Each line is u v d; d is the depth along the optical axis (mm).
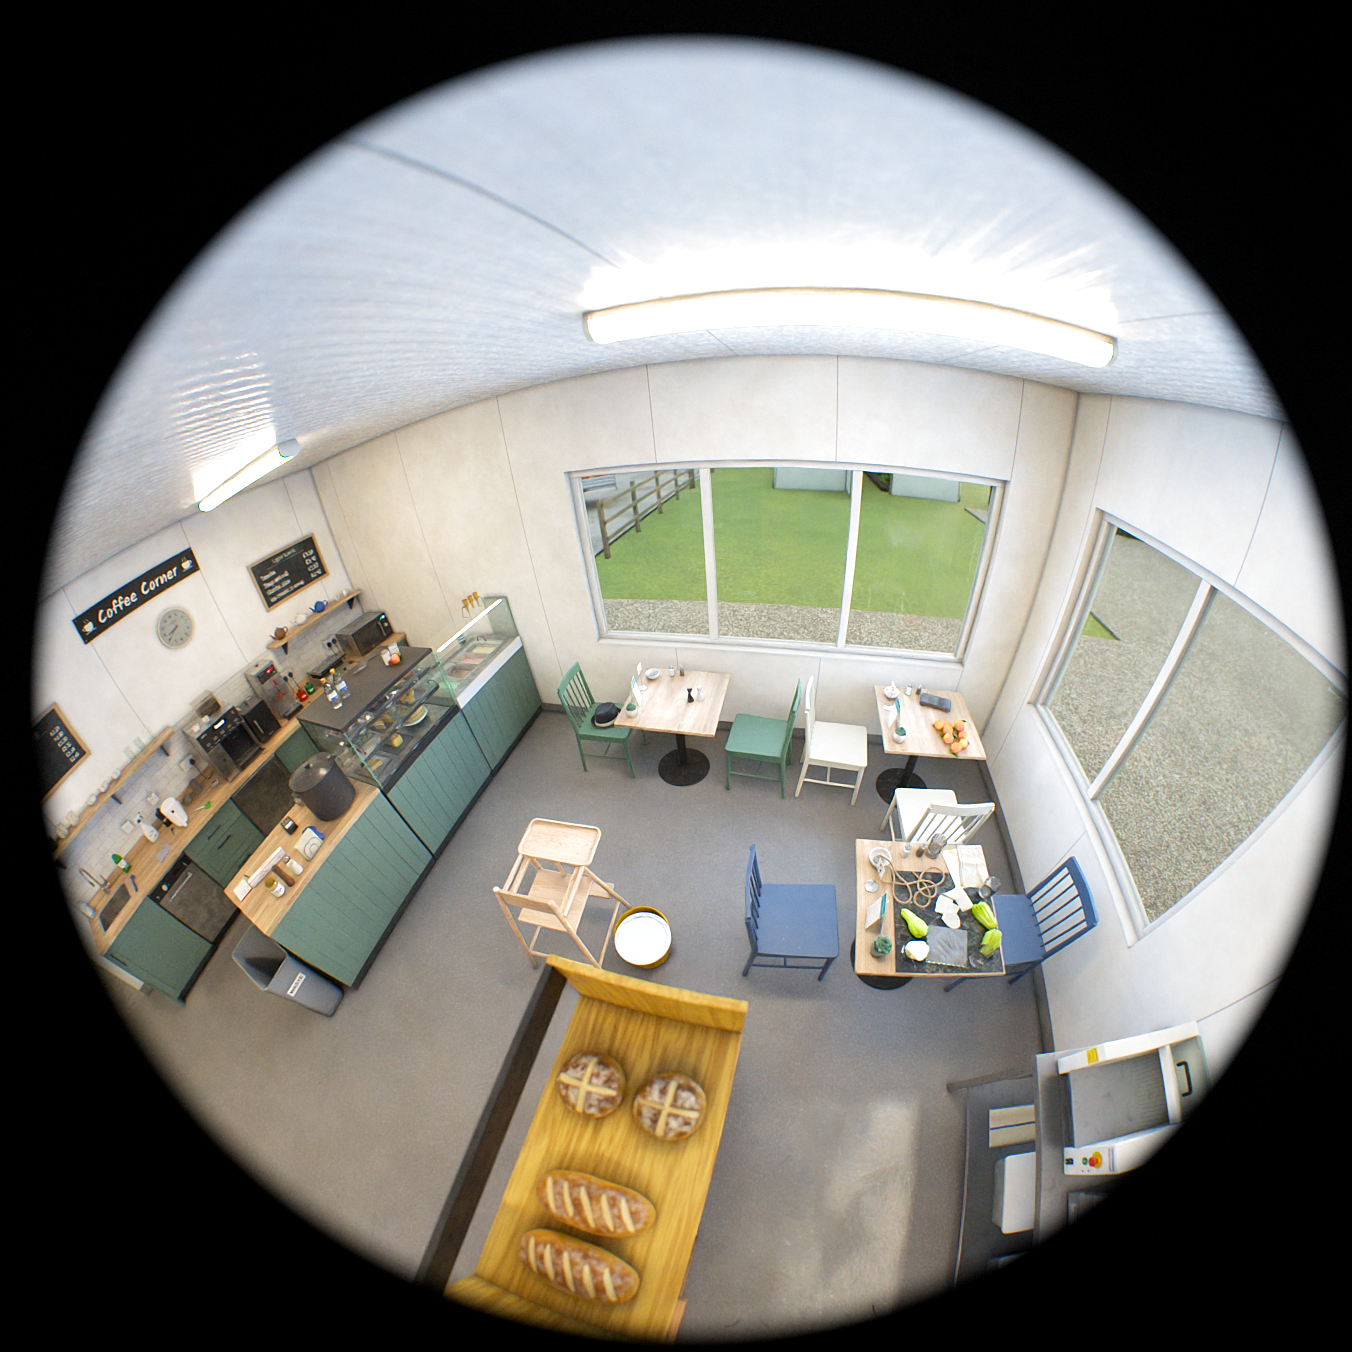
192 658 2207
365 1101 1366
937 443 2064
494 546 3219
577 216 378
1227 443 688
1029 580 2363
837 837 2830
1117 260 257
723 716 3752
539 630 3649
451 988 2041
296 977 1565
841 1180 1146
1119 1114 567
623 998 903
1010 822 2514
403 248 330
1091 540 1758
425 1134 1297
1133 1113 543
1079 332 608
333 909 1860
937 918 1590
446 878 2703
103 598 1357
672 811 3153
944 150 187
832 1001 1932
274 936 1442
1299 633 516
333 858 1910
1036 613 2396
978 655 2802
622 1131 712
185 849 1787
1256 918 536
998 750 2868
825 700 3394
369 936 2095
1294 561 506
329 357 629
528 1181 586
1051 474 1923
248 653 2762
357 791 2244
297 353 519
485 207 299
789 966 1966
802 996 1981
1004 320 666
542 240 433
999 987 1773
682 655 3460
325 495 3224
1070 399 1614
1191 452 889
